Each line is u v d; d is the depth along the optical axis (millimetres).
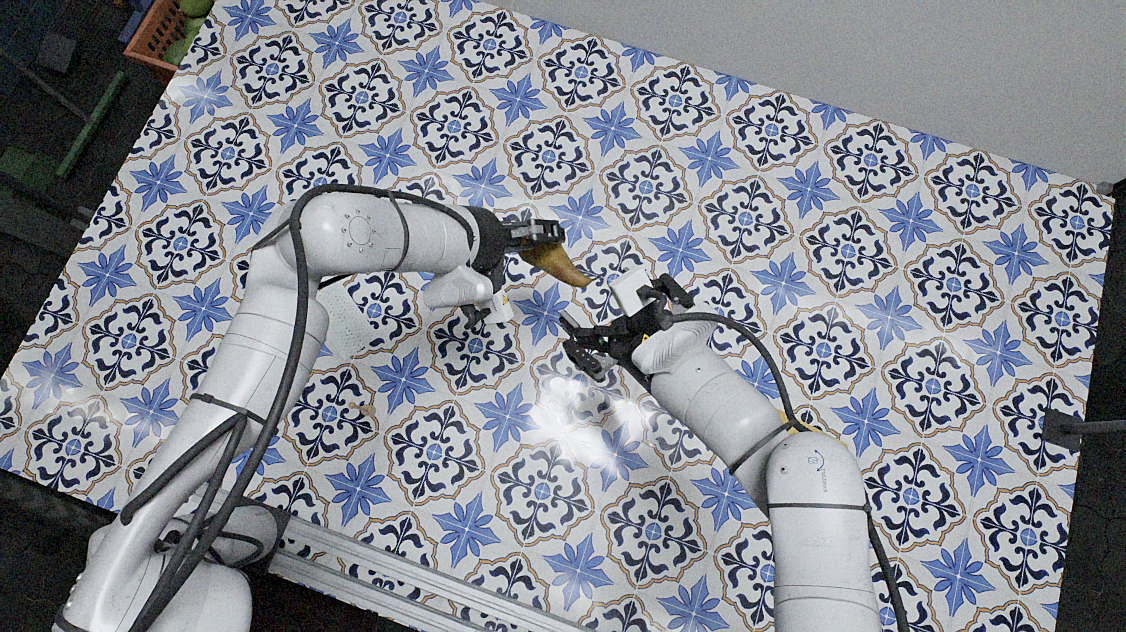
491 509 1062
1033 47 969
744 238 1181
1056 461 1080
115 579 376
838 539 427
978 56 1020
